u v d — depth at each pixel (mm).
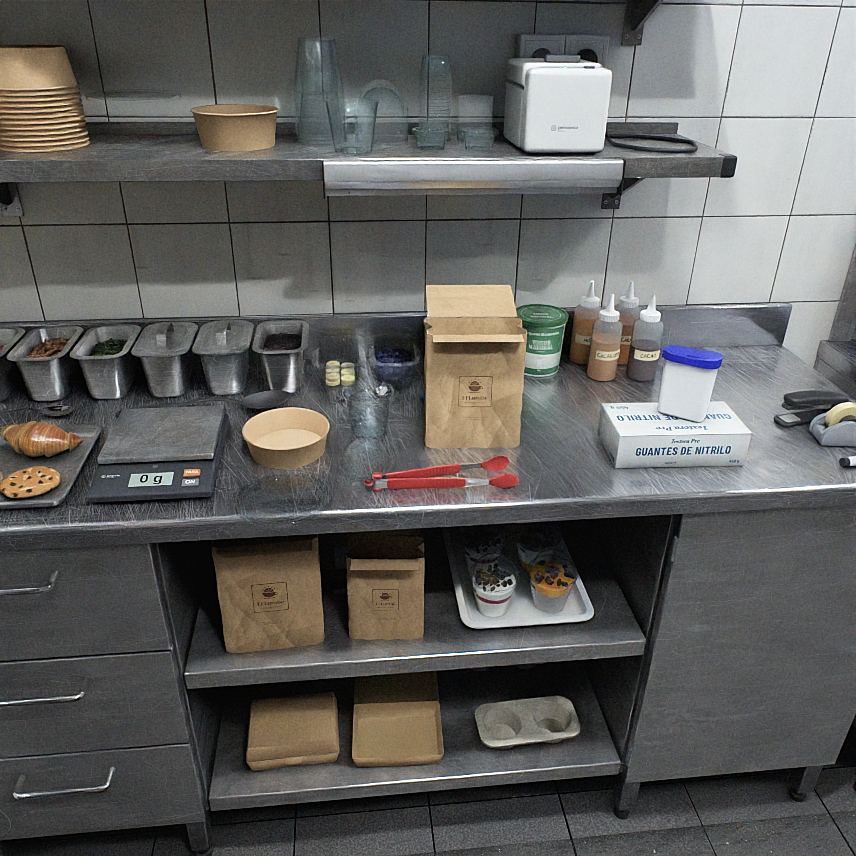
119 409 1464
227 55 1391
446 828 1677
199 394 1525
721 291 1728
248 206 1523
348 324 1648
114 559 1188
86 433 1372
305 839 1650
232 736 1642
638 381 1607
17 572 1180
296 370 1507
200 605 1497
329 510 1183
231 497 1210
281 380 1511
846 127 1579
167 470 1223
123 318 1606
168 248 1546
